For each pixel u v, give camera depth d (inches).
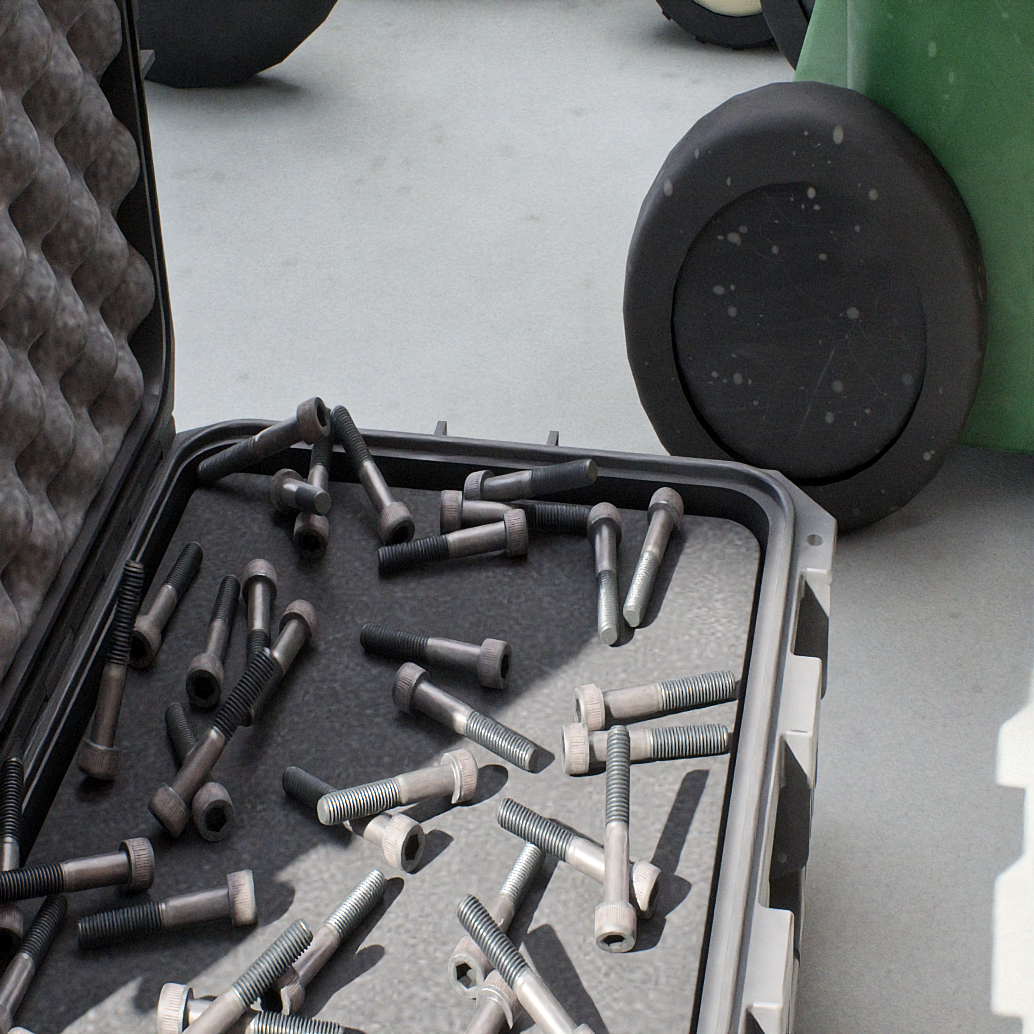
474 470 44.27
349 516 43.95
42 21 38.77
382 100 68.06
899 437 49.85
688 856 36.92
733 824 36.74
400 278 60.68
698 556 42.60
